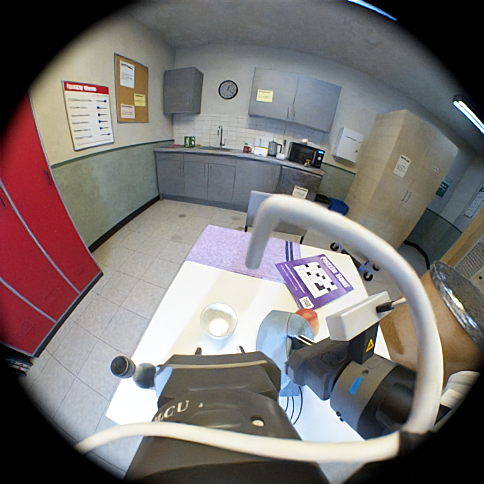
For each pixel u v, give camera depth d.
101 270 1.074
